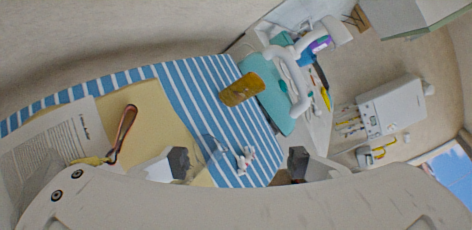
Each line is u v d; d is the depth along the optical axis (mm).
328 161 79
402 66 948
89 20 147
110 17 178
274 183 1683
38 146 72
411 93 786
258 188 55
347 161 1601
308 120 569
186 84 275
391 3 332
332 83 1470
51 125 94
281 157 403
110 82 175
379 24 588
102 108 157
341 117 1445
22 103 101
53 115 99
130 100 191
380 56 1074
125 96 187
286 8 497
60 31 111
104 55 248
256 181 308
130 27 235
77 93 133
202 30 414
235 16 426
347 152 1575
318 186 52
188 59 299
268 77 420
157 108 220
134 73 208
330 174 67
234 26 489
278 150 404
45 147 80
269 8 465
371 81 1210
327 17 444
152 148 194
